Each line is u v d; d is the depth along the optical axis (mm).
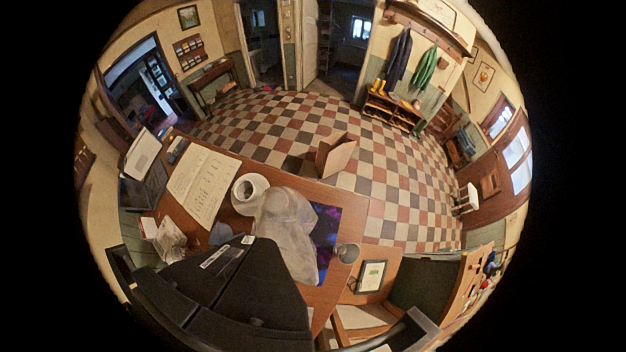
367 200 337
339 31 2341
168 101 1584
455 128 1041
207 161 405
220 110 1916
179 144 437
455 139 1162
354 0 998
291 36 1167
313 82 2329
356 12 1499
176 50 594
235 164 396
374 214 980
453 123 1016
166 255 149
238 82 2087
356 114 1724
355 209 325
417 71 850
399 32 573
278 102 1889
